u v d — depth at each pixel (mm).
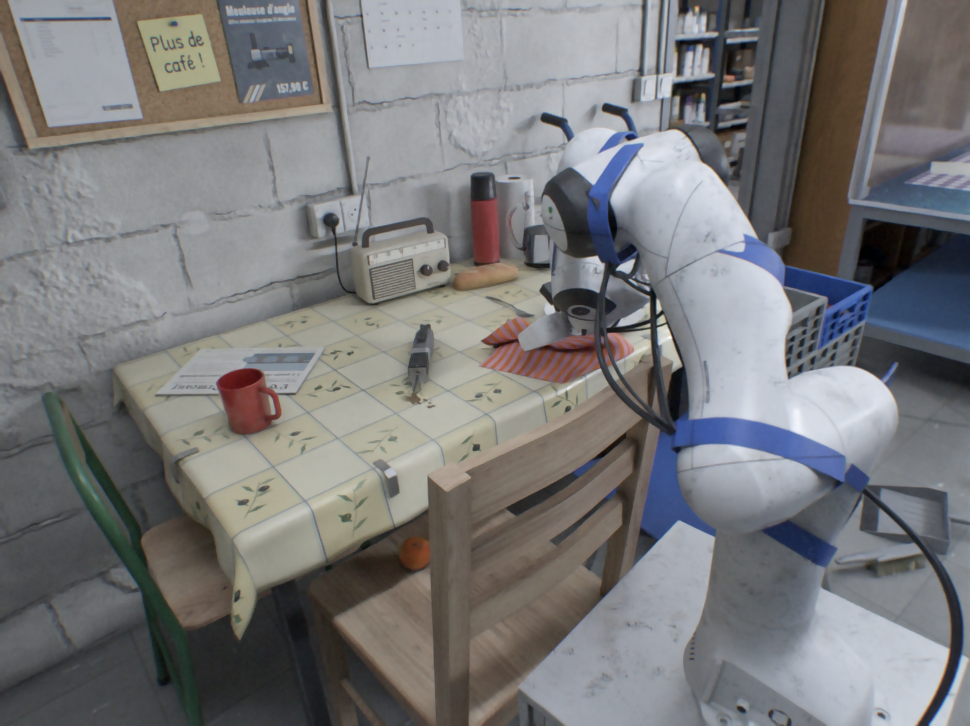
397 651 1090
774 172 3150
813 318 1764
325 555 1013
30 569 1519
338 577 1243
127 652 1660
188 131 1430
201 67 1393
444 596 776
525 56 1943
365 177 1625
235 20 1405
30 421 1418
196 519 1117
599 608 885
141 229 1434
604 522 995
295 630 1112
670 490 1433
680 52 5608
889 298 2846
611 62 2176
